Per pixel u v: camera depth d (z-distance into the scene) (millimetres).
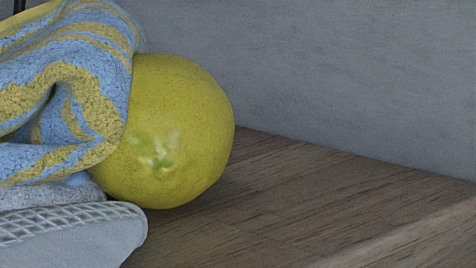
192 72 559
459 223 548
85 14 557
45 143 536
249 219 552
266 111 694
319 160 629
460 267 554
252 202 575
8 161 509
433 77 587
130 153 534
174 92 543
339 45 633
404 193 569
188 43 738
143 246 531
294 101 673
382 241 518
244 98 707
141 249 528
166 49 758
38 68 511
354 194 573
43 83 507
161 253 521
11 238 476
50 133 530
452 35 571
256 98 699
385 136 623
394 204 555
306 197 575
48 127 530
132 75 537
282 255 507
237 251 516
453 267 551
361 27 617
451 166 591
